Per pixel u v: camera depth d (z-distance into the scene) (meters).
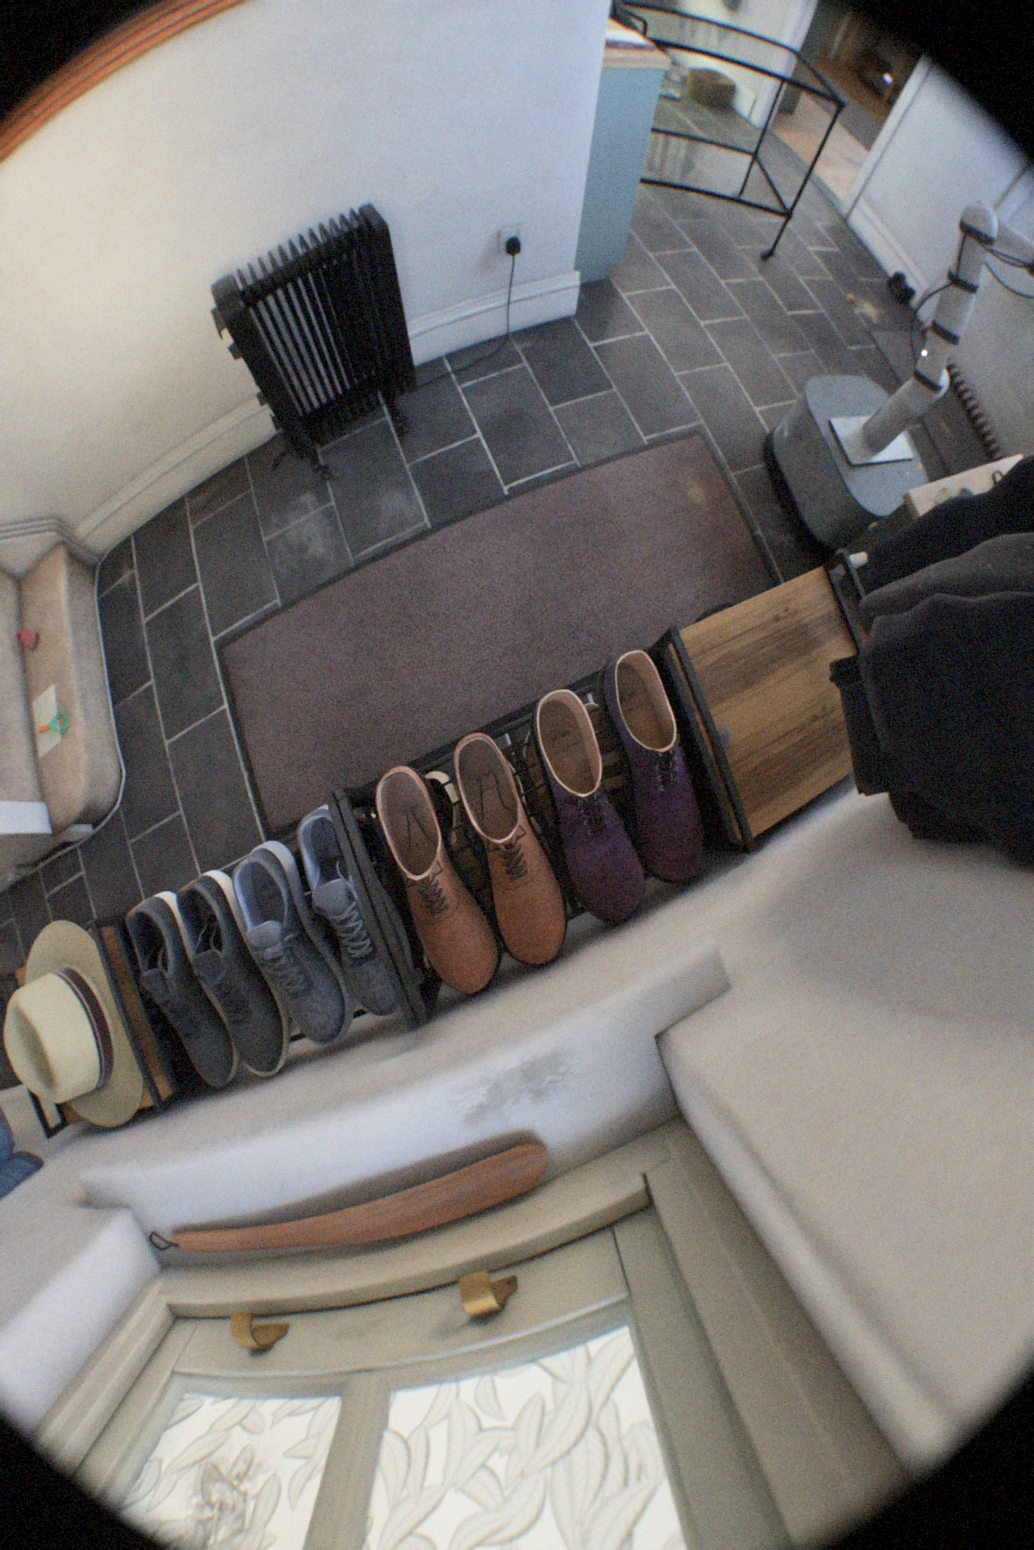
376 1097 0.380
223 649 1.370
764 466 1.424
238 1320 0.258
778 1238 0.174
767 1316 0.161
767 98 1.420
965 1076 0.154
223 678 1.368
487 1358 0.231
